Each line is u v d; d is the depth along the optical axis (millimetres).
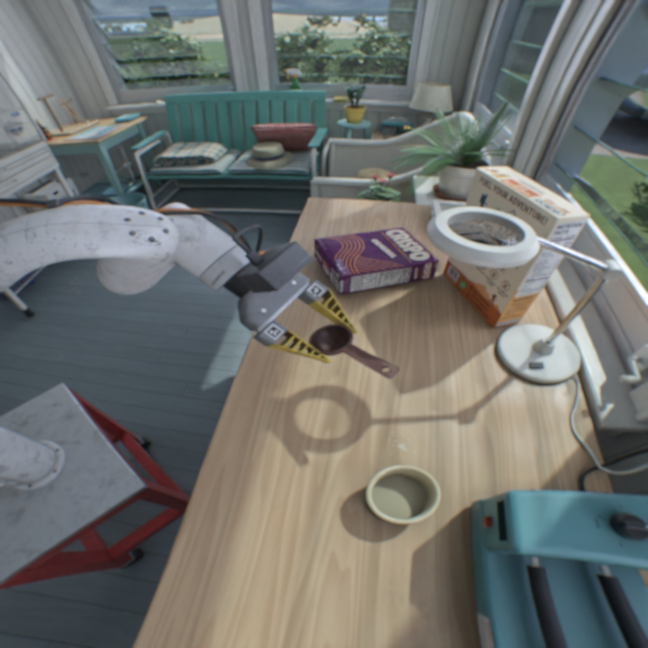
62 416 758
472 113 1843
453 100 2102
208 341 1595
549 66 963
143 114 2427
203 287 1860
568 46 870
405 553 410
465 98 1997
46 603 867
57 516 595
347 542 423
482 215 463
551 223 478
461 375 617
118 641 811
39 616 849
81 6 1896
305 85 2160
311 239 927
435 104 1889
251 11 1798
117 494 632
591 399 565
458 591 374
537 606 316
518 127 1139
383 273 746
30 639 821
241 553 414
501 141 1405
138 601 867
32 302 1809
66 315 1729
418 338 681
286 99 2103
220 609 366
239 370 636
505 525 334
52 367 1488
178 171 2133
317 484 485
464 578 384
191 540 425
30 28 1951
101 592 881
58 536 570
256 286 404
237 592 379
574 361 608
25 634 827
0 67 1820
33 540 565
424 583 382
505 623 320
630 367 564
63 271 2003
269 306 464
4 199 332
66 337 1619
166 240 358
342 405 582
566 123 884
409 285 792
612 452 586
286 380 619
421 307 741
